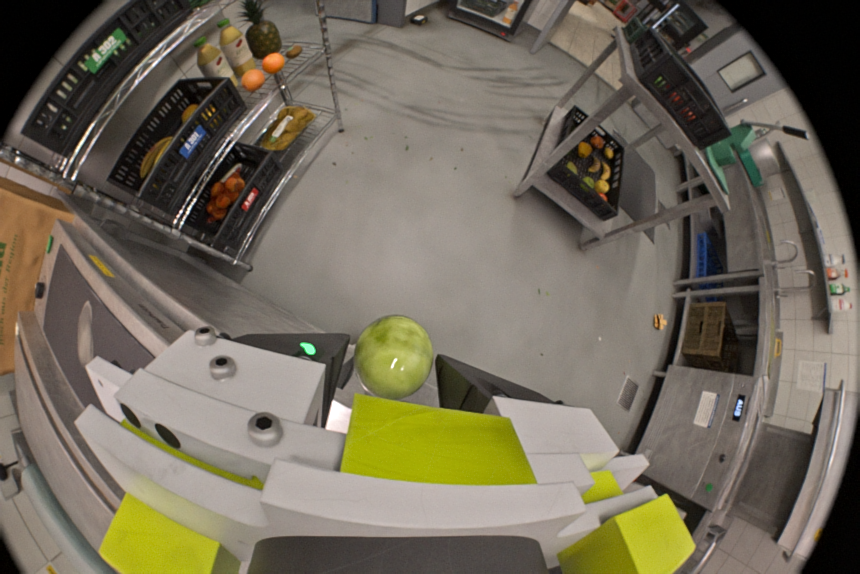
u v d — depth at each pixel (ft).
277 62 1.439
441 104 3.622
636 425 4.345
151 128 1.198
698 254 3.724
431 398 3.114
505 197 3.802
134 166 1.230
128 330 0.470
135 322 0.474
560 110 3.204
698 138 0.862
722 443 1.914
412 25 3.430
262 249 3.437
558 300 3.960
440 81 3.595
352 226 3.573
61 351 0.391
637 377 4.275
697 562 1.230
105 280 0.457
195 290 1.400
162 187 1.290
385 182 3.593
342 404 0.740
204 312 0.765
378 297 3.654
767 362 1.435
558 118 3.201
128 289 0.551
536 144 3.842
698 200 1.451
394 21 3.197
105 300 0.449
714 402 2.400
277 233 3.453
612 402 4.201
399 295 3.683
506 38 3.560
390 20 3.178
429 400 3.113
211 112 1.255
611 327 4.124
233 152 2.584
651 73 0.696
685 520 2.743
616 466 0.212
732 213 2.311
